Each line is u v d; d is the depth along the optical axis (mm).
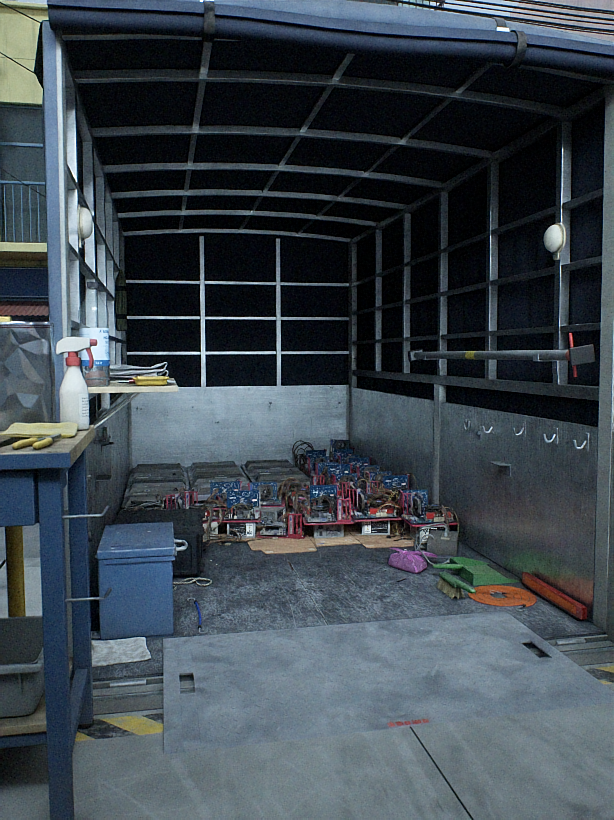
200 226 5200
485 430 3251
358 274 5499
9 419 1645
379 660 2158
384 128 2962
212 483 4021
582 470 2500
